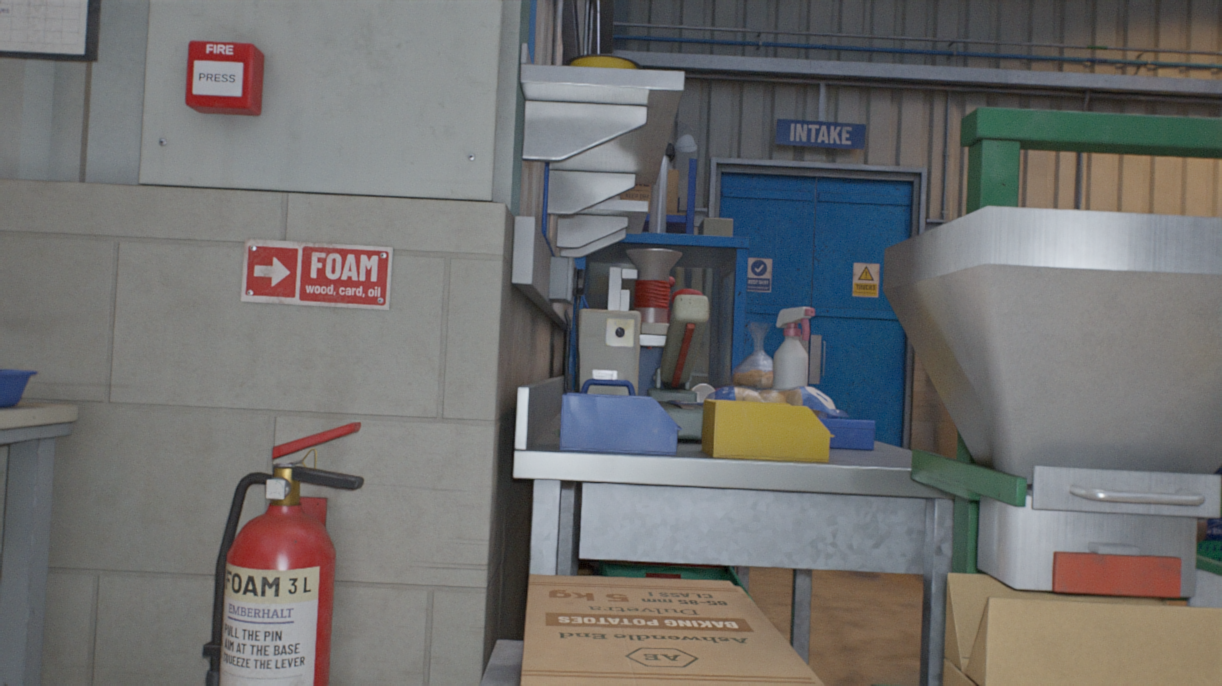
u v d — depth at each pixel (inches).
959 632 39.90
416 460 50.10
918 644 138.75
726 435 53.80
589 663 32.42
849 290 290.41
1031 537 36.12
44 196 50.34
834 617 151.98
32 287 50.23
